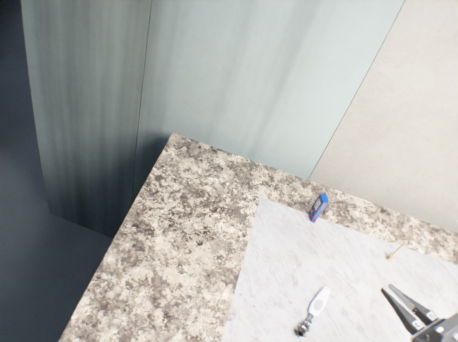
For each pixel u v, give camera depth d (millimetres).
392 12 1053
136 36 1335
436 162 1333
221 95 1403
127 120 1609
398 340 1084
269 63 1269
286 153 1497
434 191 1417
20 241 2117
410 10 1034
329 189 1443
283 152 1497
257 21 1186
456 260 1336
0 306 1856
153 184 1291
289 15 1146
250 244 1211
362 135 1349
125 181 1876
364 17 1086
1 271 1977
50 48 1468
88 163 1865
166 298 1041
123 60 1416
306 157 1483
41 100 1670
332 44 1167
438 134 1260
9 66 3083
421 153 1327
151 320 992
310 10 1118
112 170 1849
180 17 1245
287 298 1112
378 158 1393
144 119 1580
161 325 989
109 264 1072
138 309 1005
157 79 1432
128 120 1607
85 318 958
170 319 1005
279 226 1281
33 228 2188
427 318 794
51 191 2119
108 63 1443
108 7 1287
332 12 1104
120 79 1478
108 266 1067
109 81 1499
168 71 1396
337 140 1393
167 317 1006
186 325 1002
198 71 1363
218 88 1387
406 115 1250
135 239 1142
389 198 1501
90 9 1310
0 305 1859
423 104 1207
